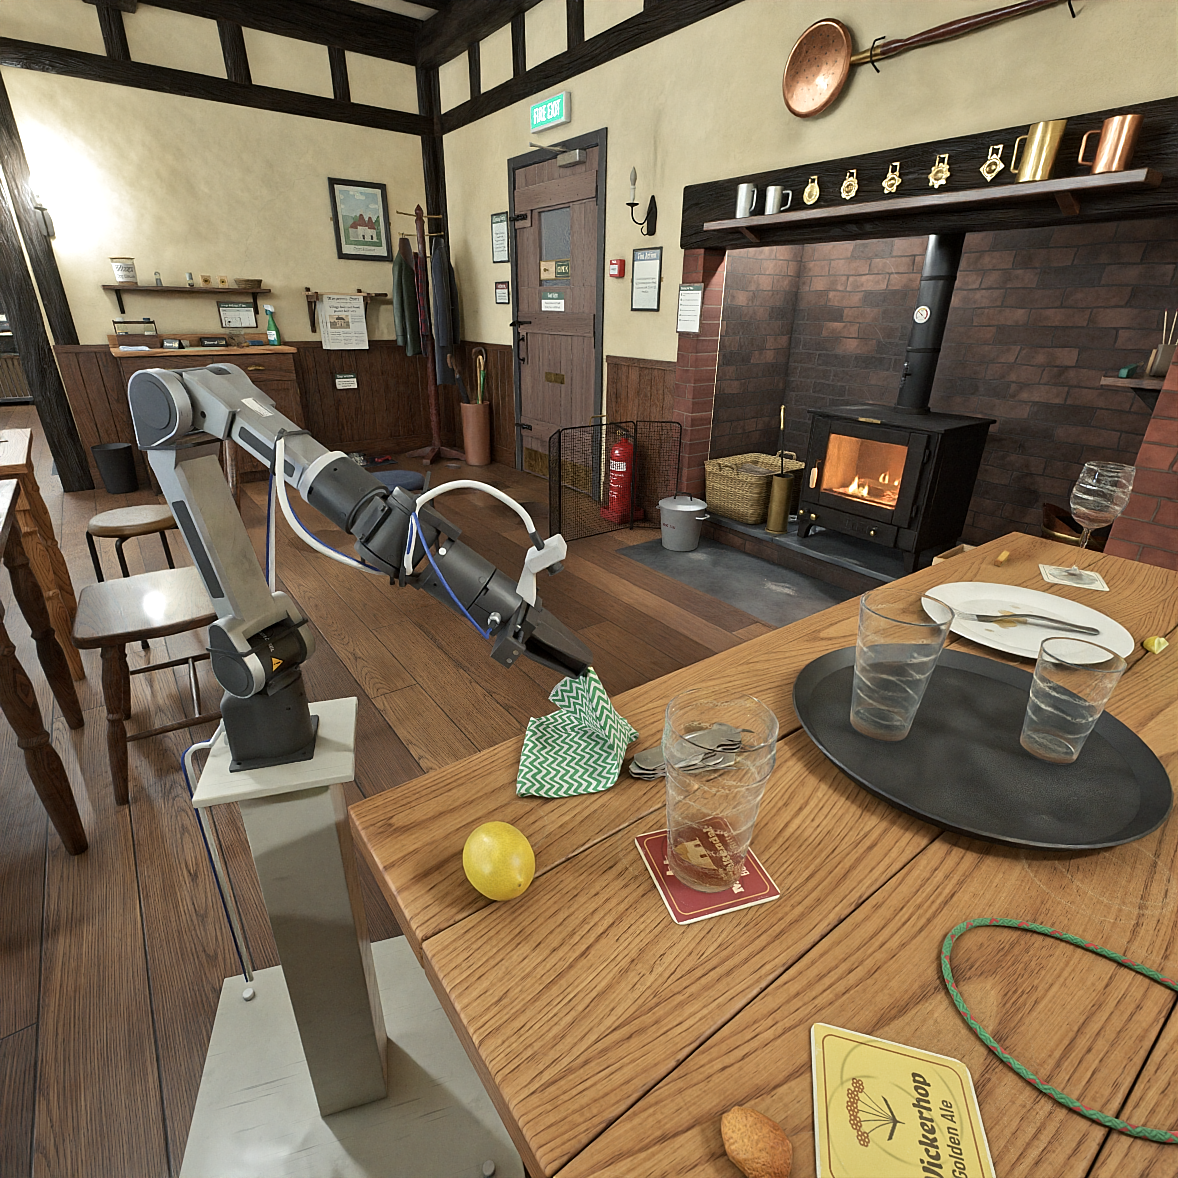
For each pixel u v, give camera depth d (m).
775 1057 0.406
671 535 3.341
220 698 2.068
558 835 0.575
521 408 4.783
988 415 2.937
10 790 1.667
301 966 0.866
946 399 3.067
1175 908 0.513
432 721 1.968
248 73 4.110
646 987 0.447
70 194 3.819
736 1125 0.357
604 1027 0.422
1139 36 1.753
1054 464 2.773
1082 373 2.623
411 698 2.082
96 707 2.013
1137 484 1.963
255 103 4.178
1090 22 1.825
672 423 3.540
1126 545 2.019
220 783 0.716
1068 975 0.459
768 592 2.892
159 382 0.577
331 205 4.617
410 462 5.217
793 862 0.551
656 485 3.762
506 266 4.510
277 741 0.745
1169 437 1.879
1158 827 0.563
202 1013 1.150
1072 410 2.678
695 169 3.031
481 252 4.735
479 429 5.022
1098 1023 0.429
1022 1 1.934
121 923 1.315
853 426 2.769
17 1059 1.077
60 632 2.070
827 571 2.989
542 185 3.960
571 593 2.865
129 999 1.172
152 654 2.320
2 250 3.717
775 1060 0.405
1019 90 1.988
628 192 3.411
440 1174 0.932
